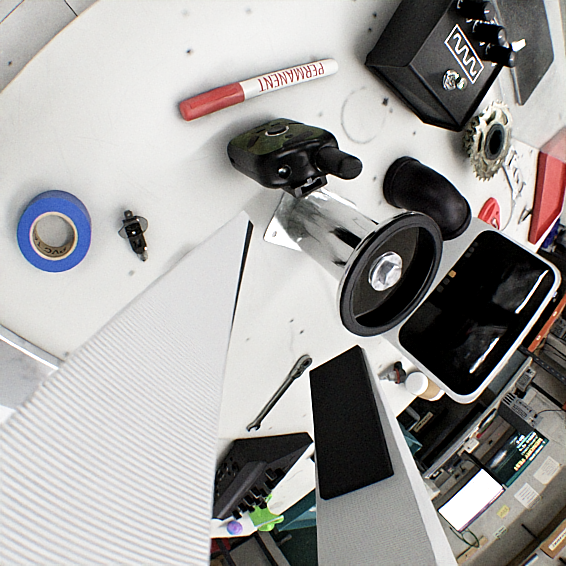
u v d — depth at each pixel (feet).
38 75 0.503
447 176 1.404
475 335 1.329
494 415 6.988
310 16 0.771
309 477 2.219
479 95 0.959
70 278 0.752
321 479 0.169
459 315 1.402
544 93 1.617
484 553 5.759
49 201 0.599
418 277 0.952
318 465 0.179
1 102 0.477
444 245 1.605
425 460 6.873
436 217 1.123
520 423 6.227
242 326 1.159
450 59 0.824
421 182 1.099
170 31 0.621
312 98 0.902
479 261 1.471
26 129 0.541
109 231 0.766
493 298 1.364
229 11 0.664
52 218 0.665
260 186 0.951
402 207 1.210
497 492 6.285
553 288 1.260
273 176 0.707
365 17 0.849
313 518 3.172
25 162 0.571
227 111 0.796
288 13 0.738
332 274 0.920
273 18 0.727
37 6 1.727
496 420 7.887
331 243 0.888
